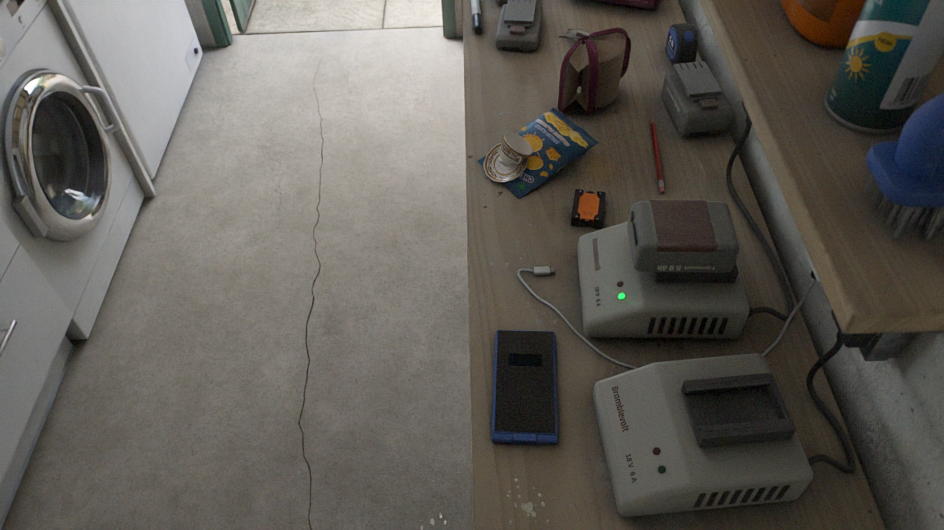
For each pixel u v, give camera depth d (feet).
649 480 2.386
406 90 9.358
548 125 3.639
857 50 1.543
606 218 3.400
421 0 10.829
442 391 6.426
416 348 6.732
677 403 2.508
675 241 2.689
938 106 1.283
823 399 2.743
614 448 2.505
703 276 2.821
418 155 8.518
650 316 2.805
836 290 1.364
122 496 5.888
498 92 4.068
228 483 5.931
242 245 7.665
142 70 7.998
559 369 2.868
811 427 2.669
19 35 5.951
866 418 2.667
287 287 7.266
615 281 2.924
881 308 1.311
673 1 4.635
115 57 7.403
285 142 8.751
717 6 1.994
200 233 7.799
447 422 6.224
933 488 2.276
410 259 7.456
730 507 2.485
